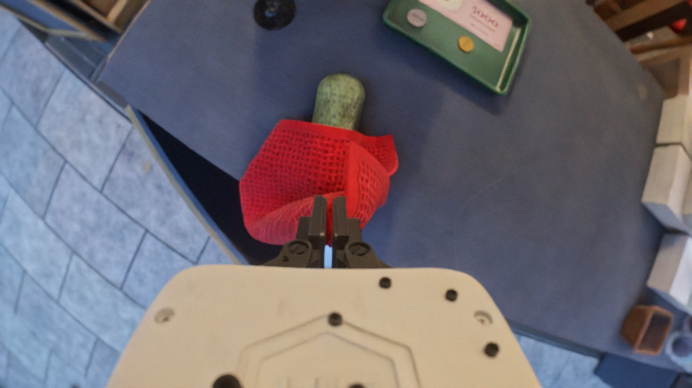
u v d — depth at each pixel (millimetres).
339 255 113
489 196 374
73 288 920
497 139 383
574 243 398
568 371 1381
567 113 414
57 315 872
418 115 364
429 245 353
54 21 792
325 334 56
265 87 332
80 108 1015
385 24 355
